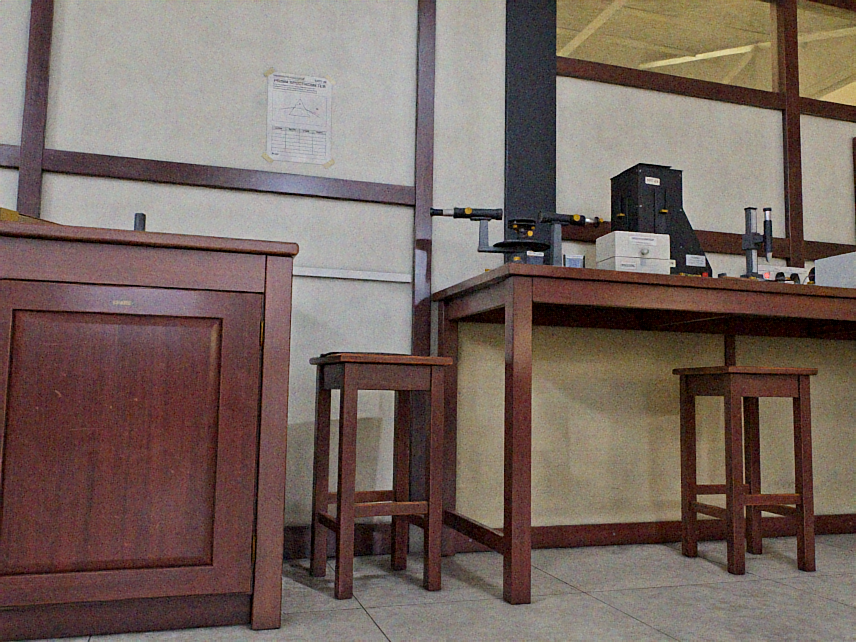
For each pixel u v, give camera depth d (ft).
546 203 8.908
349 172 8.301
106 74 7.615
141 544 5.160
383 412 8.188
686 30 16.115
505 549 6.303
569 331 8.805
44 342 5.084
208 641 5.132
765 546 8.787
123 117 7.629
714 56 16.962
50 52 7.436
